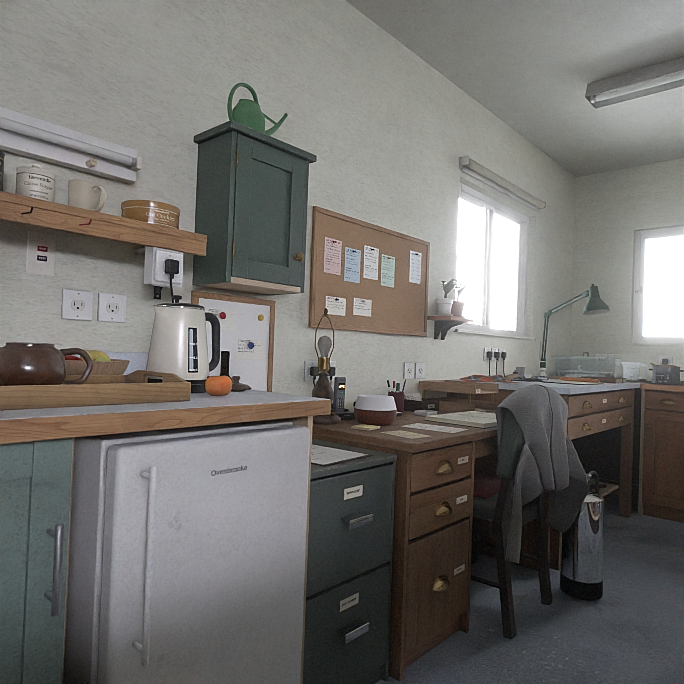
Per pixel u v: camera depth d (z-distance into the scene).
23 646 0.844
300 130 2.174
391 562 1.681
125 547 0.939
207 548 1.064
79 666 0.997
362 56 2.452
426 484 1.765
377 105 2.539
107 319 1.595
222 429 1.164
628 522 3.419
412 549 1.711
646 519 3.499
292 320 2.159
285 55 2.108
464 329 3.283
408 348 2.760
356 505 1.547
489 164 3.381
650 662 1.832
